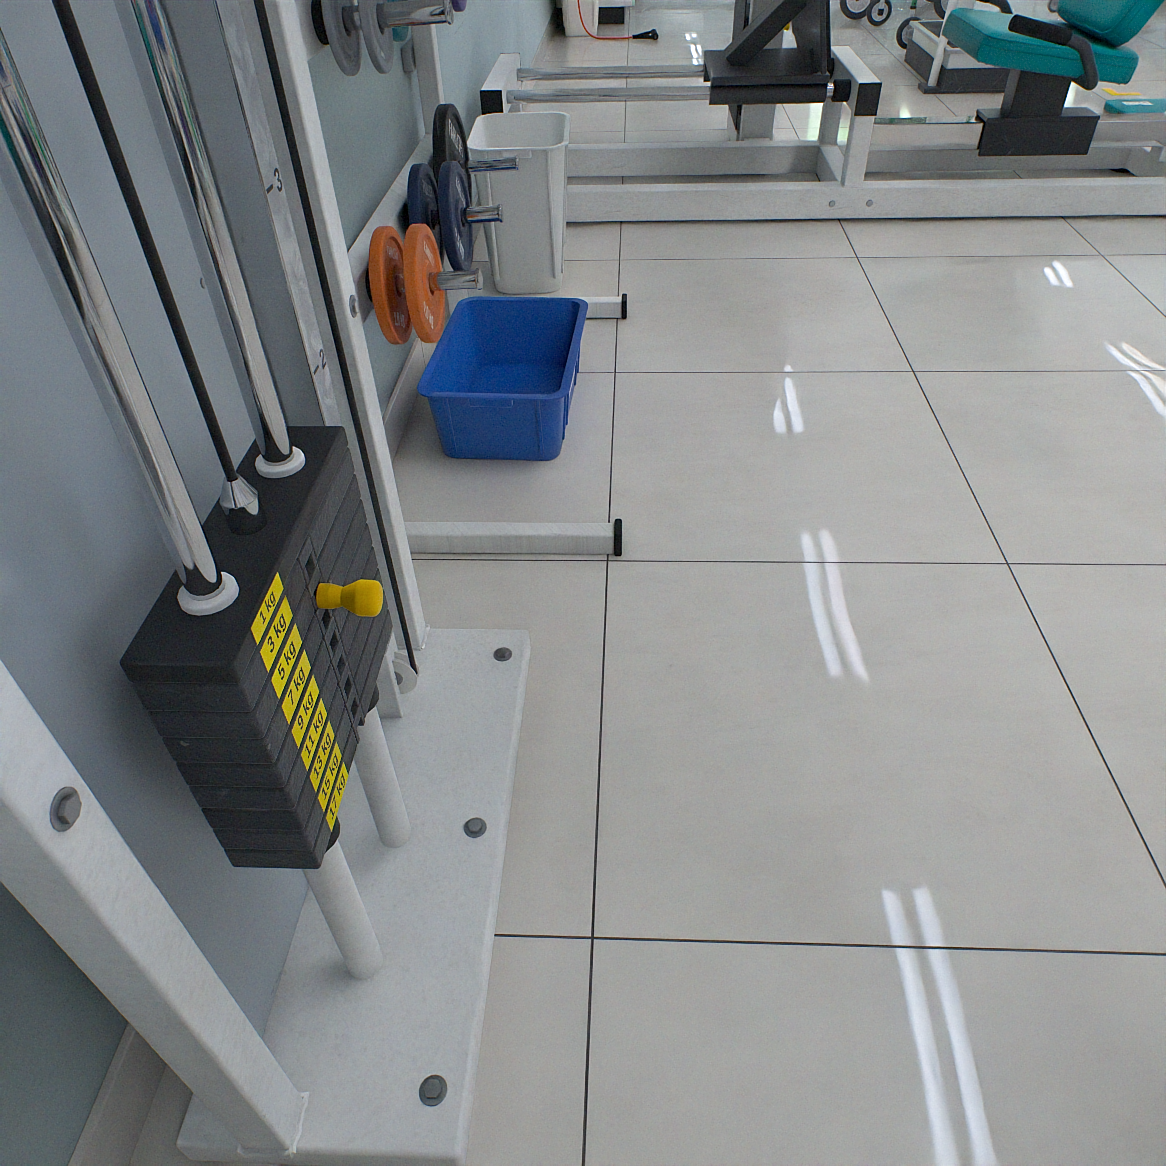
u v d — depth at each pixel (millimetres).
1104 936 875
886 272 2123
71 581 505
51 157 359
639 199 2365
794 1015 826
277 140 740
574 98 2284
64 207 368
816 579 1290
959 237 2280
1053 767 1029
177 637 493
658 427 1619
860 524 1385
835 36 4285
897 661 1163
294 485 603
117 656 551
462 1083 753
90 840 447
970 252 2202
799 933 886
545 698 1130
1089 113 2364
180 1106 782
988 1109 763
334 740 647
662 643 1199
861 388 1706
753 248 2261
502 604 1267
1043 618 1216
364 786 860
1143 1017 817
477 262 2240
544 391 1723
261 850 607
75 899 445
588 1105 773
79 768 513
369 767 833
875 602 1249
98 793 532
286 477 611
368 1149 718
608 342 1883
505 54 2532
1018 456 1516
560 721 1101
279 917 810
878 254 2209
